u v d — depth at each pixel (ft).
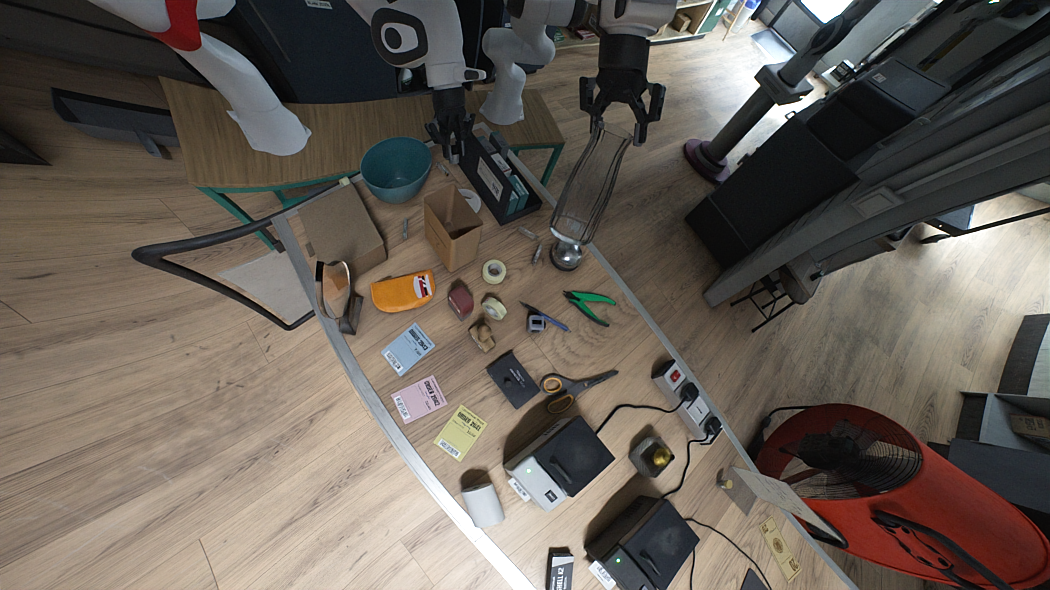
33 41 4.974
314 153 3.340
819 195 4.784
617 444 2.592
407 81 6.093
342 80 4.867
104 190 4.550
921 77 4.354
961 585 3.587
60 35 4.970
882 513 3.643
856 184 4.302
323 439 4.140
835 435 4.957
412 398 2.304
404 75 5.933
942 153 3.290
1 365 3.803
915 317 9.310
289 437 4.008
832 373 7.437
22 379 3.781
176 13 2.340
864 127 4.139
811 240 4.344
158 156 4.710
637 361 2.885
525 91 4.595
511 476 2.231
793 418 5.676
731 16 13.535
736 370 6.492
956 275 10.673
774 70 6.076
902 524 3.552
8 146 4.377
